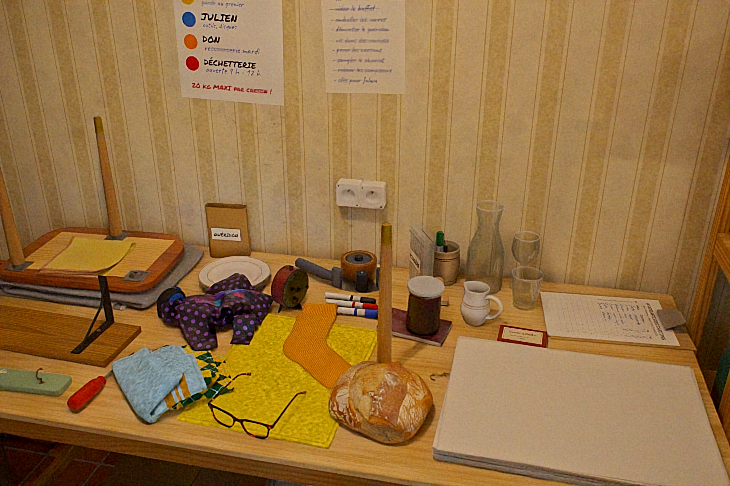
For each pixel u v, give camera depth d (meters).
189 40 1.803
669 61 1.574
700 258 1.752
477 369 1.434
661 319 1.653
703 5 1.511
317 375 1.449
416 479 1.192
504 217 1.821
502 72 1.665
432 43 1.672
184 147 1.942
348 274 1.828
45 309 1.707
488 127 1.729
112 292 1.717
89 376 1.457
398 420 1.245
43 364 1.496
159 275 1.750
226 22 1.761
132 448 1.358
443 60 1.684
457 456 1.220
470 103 1.714
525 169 1.754
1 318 1.634
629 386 1.383
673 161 1.666
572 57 1.616
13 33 1.908
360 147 1.826
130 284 1.701
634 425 1.276
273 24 1.736
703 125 1.616
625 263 1.802
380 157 1.826
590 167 1.716
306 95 1.798
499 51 1.646
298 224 1.966
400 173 1.833
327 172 1.878
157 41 1.825
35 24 1.882
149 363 1.395
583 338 1.590
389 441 1.262
